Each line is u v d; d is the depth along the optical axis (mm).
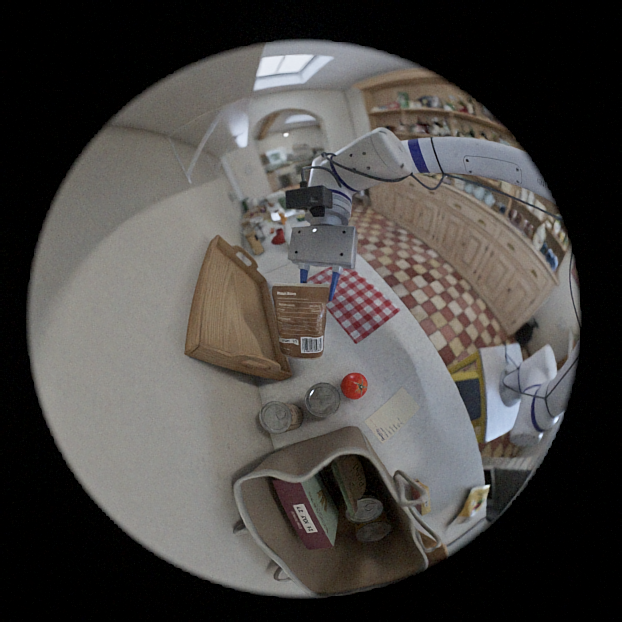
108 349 84
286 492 145
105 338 82
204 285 298
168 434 119
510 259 532
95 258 68
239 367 312
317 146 4127
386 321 478
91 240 55
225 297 418
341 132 1644
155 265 200
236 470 186
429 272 1452
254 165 1947
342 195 248
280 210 642
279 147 4004
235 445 229
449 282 1317
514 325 641
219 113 178
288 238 744
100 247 74
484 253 853
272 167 4557
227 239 707
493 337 842
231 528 73
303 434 360
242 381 387
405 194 1560
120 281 118
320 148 4128
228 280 476
